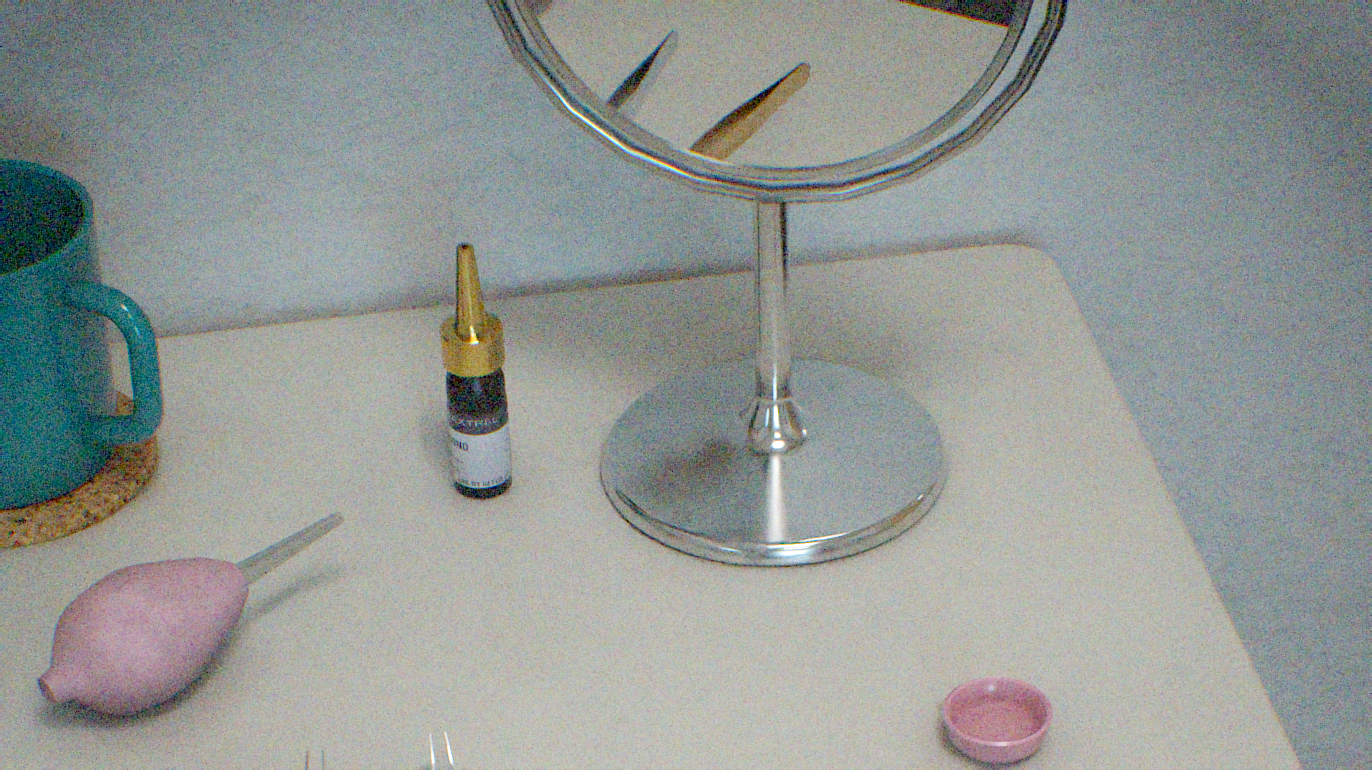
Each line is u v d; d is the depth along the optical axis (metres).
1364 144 1.272
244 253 1.225
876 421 1.148
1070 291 1.232
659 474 1.129
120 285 1.225
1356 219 1.293
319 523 1.080
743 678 1.060
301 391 1.195
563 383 1.193
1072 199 1.267
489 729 1.044
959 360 1.197
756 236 1.087
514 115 1.207
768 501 1.113
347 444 1.168
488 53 1.190
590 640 1.077
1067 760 1.023
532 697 1.056
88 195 1.112
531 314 1.230
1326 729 1.460
